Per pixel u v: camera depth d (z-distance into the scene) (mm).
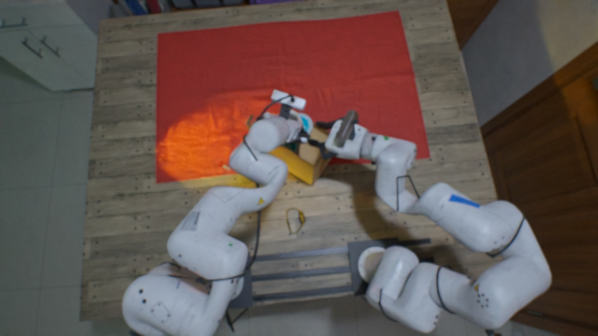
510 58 1742
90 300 1179
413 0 1500
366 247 1195
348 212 1255
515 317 1829
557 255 1519
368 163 1304
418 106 1364
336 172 1295
